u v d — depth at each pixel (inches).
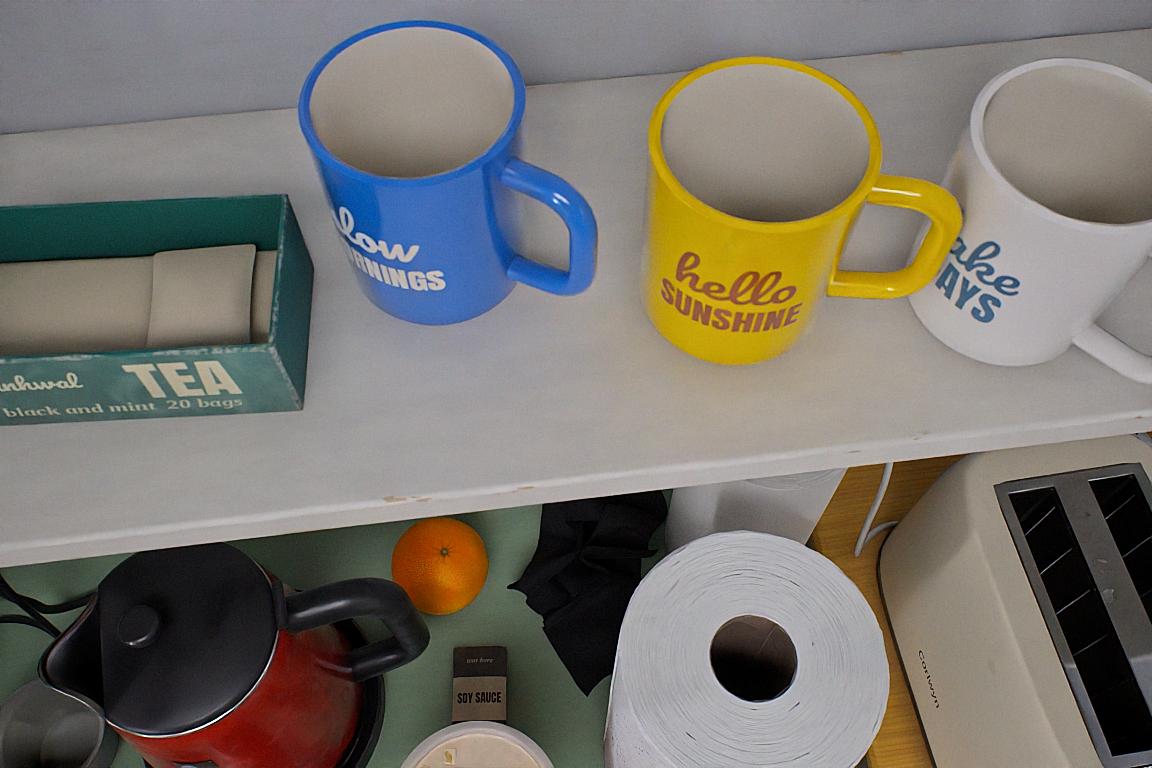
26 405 15.80
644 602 21.90
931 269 15.62
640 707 20.84
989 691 26.19
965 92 19.89
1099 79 15.14
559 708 31.57
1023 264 14.57
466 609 33.06
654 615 21.76
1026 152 16.60
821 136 15.62
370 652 29.71
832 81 14.84
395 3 18.02
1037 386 16.75
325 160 14.14
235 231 16.78
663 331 16.85
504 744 25.64
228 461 16.08
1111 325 17.32
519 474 15.98
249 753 25.37
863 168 14.54
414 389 16.70
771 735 20.59
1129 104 15.17
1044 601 25.49
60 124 19.43
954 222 14.68
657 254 15.46
